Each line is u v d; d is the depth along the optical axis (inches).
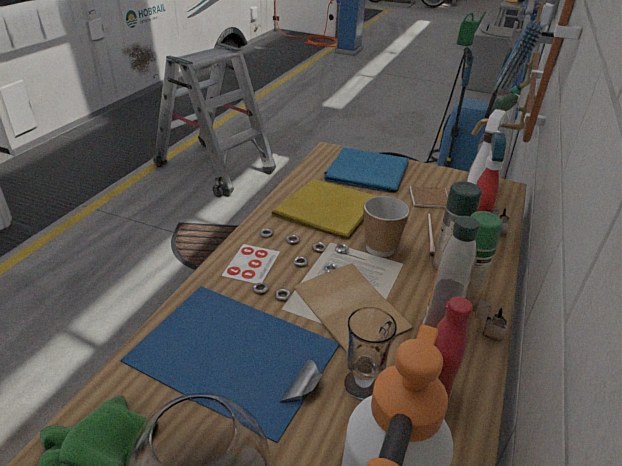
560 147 43.66
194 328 36.03
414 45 244.82
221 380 32.31
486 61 183.22
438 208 50.98
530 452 24.74
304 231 46.85
